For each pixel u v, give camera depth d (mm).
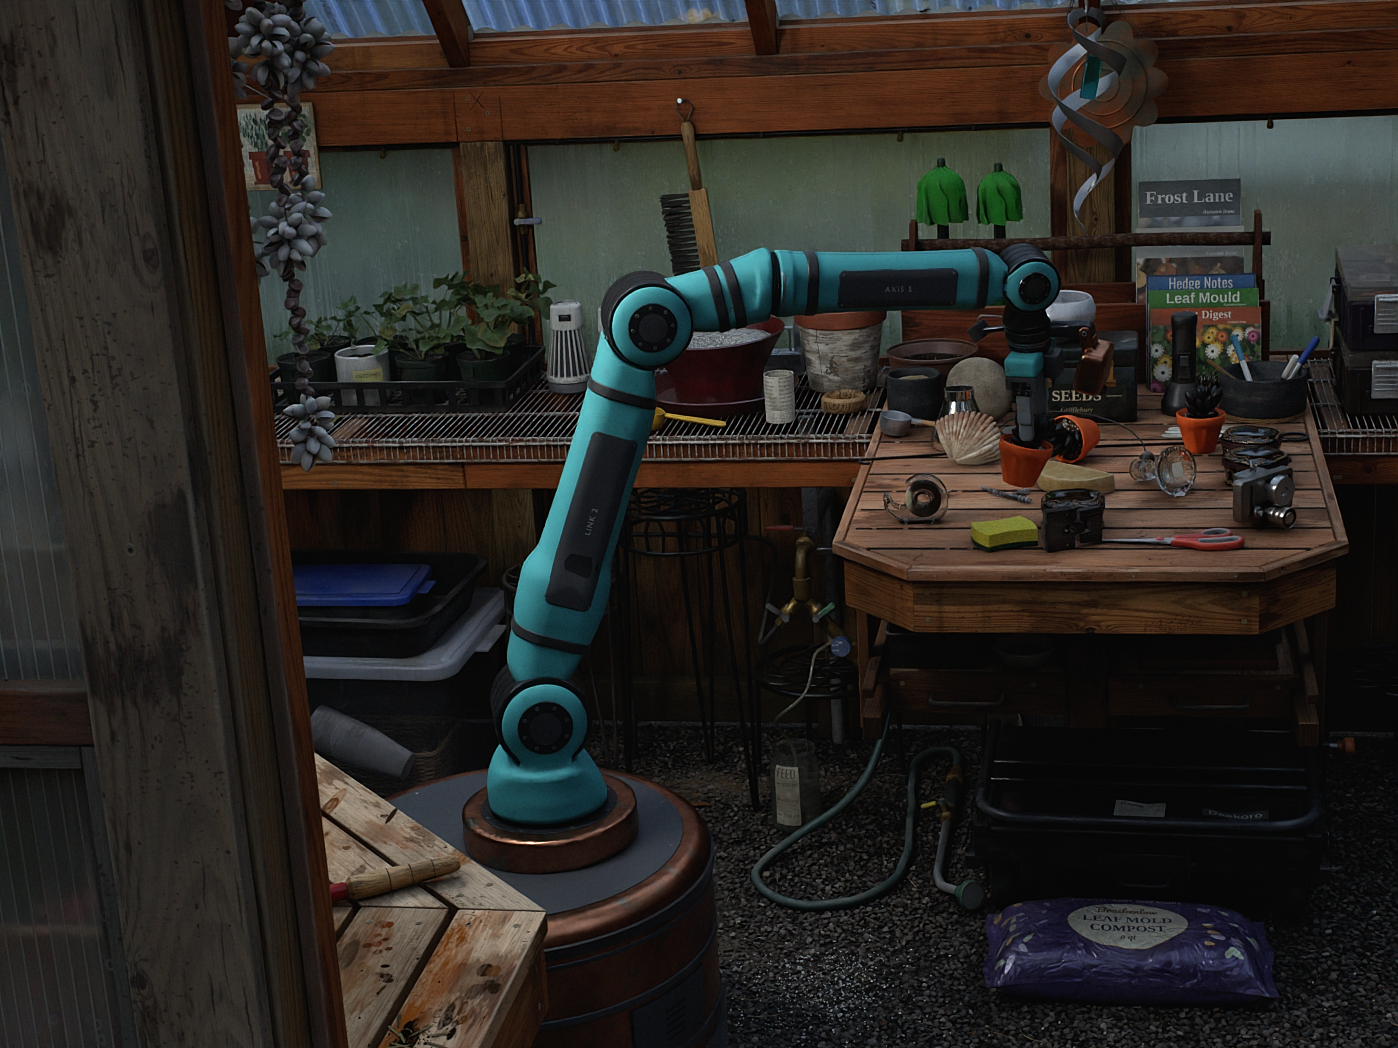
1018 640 3668
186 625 1347
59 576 1387
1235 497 3376
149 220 1273
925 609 3359
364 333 4764
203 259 1324
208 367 1331
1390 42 4169
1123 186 4380
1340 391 4036
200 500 1333
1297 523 3421
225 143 1326
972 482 3713
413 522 4899
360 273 4725
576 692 3281
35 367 1347
